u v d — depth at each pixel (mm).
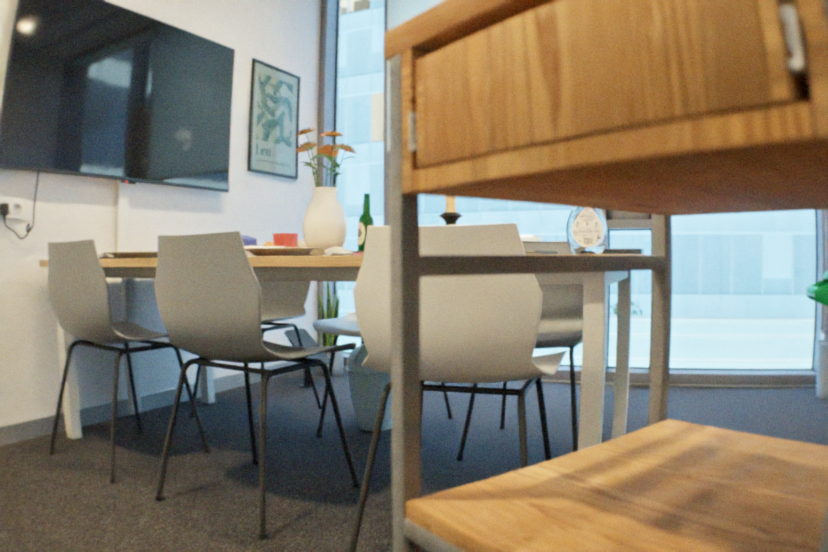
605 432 2421
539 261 728
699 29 329
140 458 2032
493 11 501
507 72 479
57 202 2276
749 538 456
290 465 2076
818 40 265
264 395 1563
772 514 497
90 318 1834
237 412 2807
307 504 1721
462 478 1958
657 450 746
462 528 547
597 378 1332
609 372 3382
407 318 623
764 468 626
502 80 484
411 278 626
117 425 2438
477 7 511
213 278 1532
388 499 1777
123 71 2499
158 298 1681
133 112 2580
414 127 591
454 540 550
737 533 471
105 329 1833
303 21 3944
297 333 2846
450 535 555
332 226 2076
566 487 642
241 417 2718
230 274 1513
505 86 481
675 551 458
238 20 3323
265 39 3573
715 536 474
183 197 3002
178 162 2877
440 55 553
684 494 585
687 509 545
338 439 2417
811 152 311
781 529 460
